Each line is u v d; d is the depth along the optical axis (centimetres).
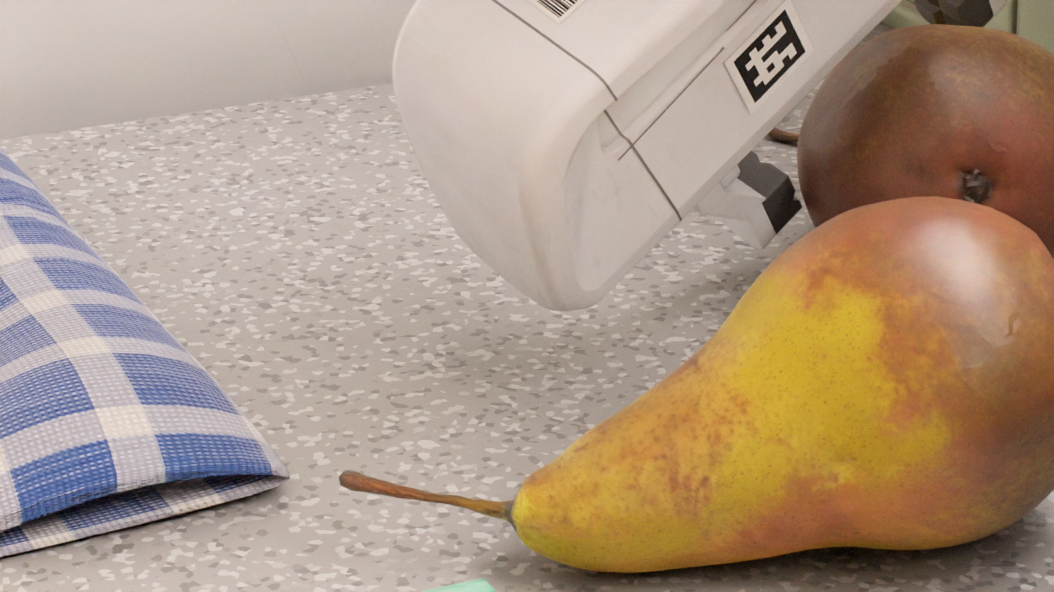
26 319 66.4
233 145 82.8
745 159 71.4
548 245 63.5
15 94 86.6
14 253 69.6
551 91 61.2
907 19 91.3
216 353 69.2
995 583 57.9
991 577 58.2
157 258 74.9
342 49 90.1
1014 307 56.2
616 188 64.8
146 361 64.5
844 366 56.3
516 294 72.2
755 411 56.9
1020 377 55.9
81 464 60.6
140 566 59.3
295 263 74.4
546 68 61.5
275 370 68.2
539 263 64.0
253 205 78.3
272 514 61.4
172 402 63.0
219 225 77.0
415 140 65.0
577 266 64.9
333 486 62.5
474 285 72.8
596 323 70.4
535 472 58.2
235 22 88.5
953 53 68.8
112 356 64.3
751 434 56.8
